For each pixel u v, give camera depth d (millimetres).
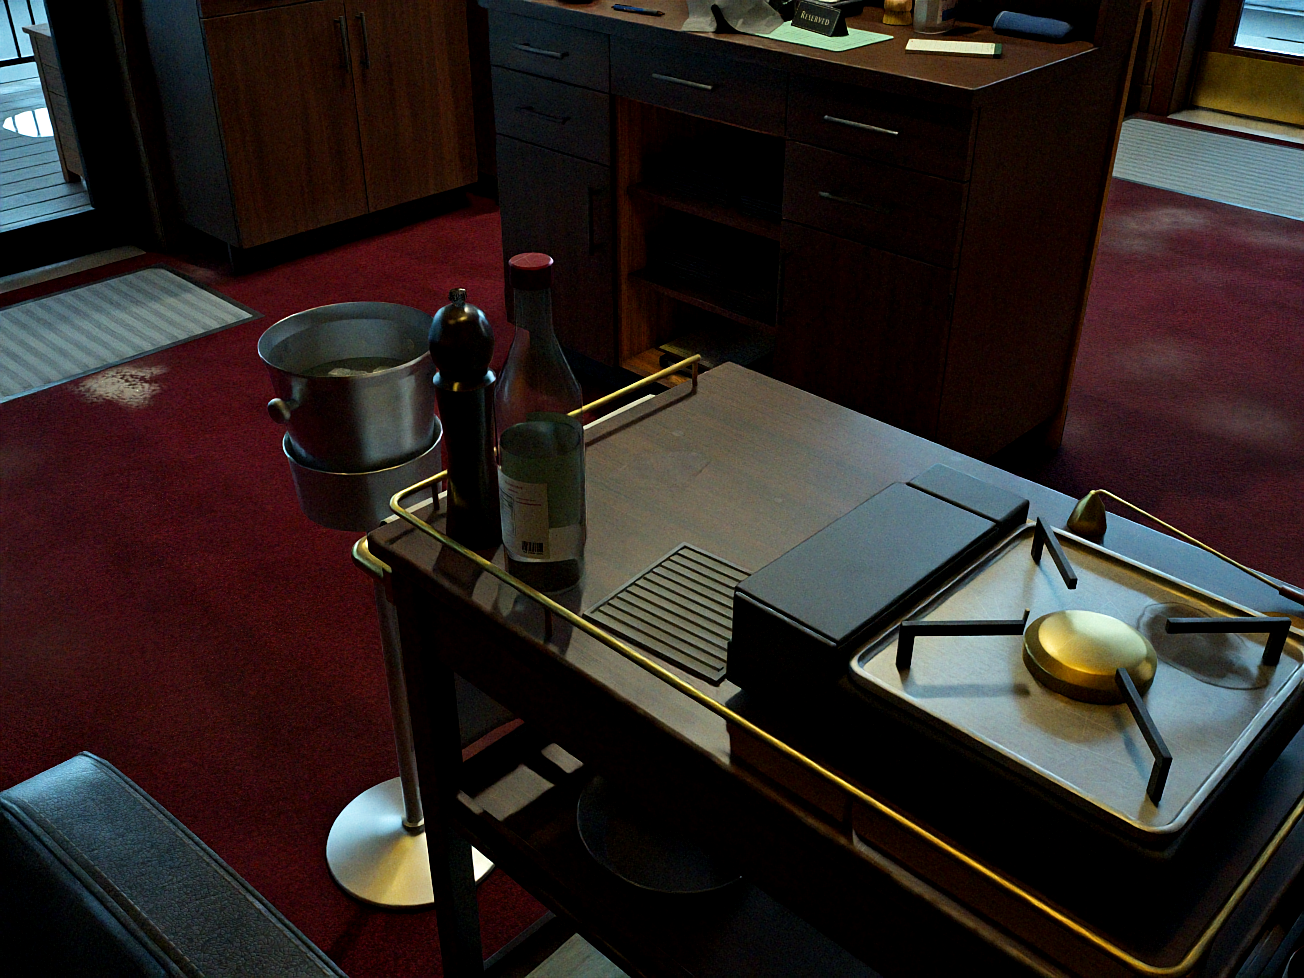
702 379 1438
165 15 3540
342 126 3837
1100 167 2571
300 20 3612
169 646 2308
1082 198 2562
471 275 3844
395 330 1570
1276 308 3625
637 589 1088
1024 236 2437
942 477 1065
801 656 897
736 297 2759
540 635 1037
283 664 2264
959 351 2416
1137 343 3423
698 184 2763
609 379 3210
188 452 2918
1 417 3065
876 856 835
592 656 1014
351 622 2369
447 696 1262
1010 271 2448
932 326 2360
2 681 2225
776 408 1377
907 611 928
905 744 856
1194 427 3017
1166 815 766
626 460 1281
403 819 1879
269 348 1491
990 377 2556
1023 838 812
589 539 1158
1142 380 3232
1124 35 2411
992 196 2287
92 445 2947
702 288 2868
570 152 2879
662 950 1174
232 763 2050
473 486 1114
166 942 618
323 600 2428
